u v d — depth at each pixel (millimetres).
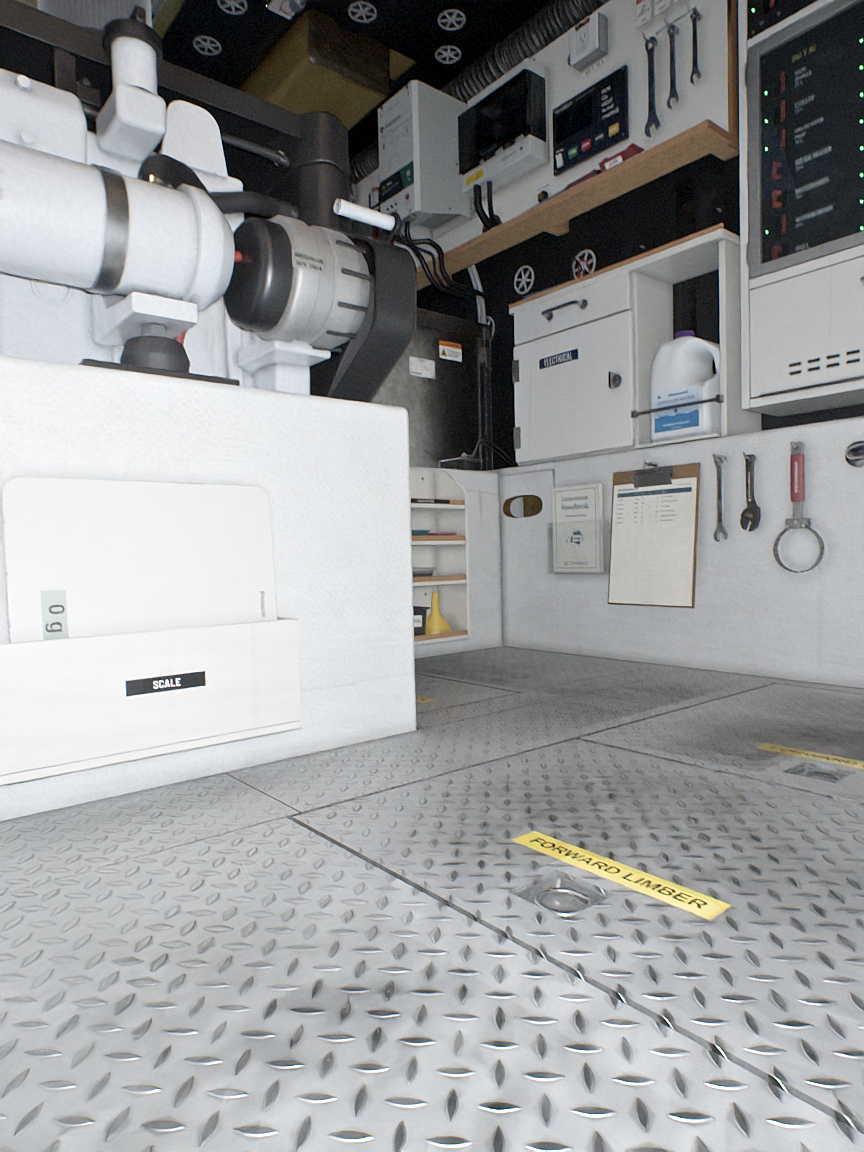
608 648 1807
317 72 2139
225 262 925
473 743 1037
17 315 941
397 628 1100
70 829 744
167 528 856
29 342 948
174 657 837
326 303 994
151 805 810
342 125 1234
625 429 1741
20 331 942
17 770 738
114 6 1093
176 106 1059
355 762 957
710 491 1582
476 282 2267
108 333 953
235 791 851
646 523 1687
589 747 1003
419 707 1288
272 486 968
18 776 739
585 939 512
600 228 1982
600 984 460
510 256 2236
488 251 2139
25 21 945
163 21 2097
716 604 1582
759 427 1652
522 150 1933
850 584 1373
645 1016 426
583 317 1823
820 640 1419
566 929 526
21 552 759
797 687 1385
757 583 1510
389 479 1088
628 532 1724
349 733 1049
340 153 1227
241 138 1184
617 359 1751
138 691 811
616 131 1779
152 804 813
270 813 774
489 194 2061
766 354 1487
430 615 1847
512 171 2003
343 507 1038
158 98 959
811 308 1416
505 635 2082
